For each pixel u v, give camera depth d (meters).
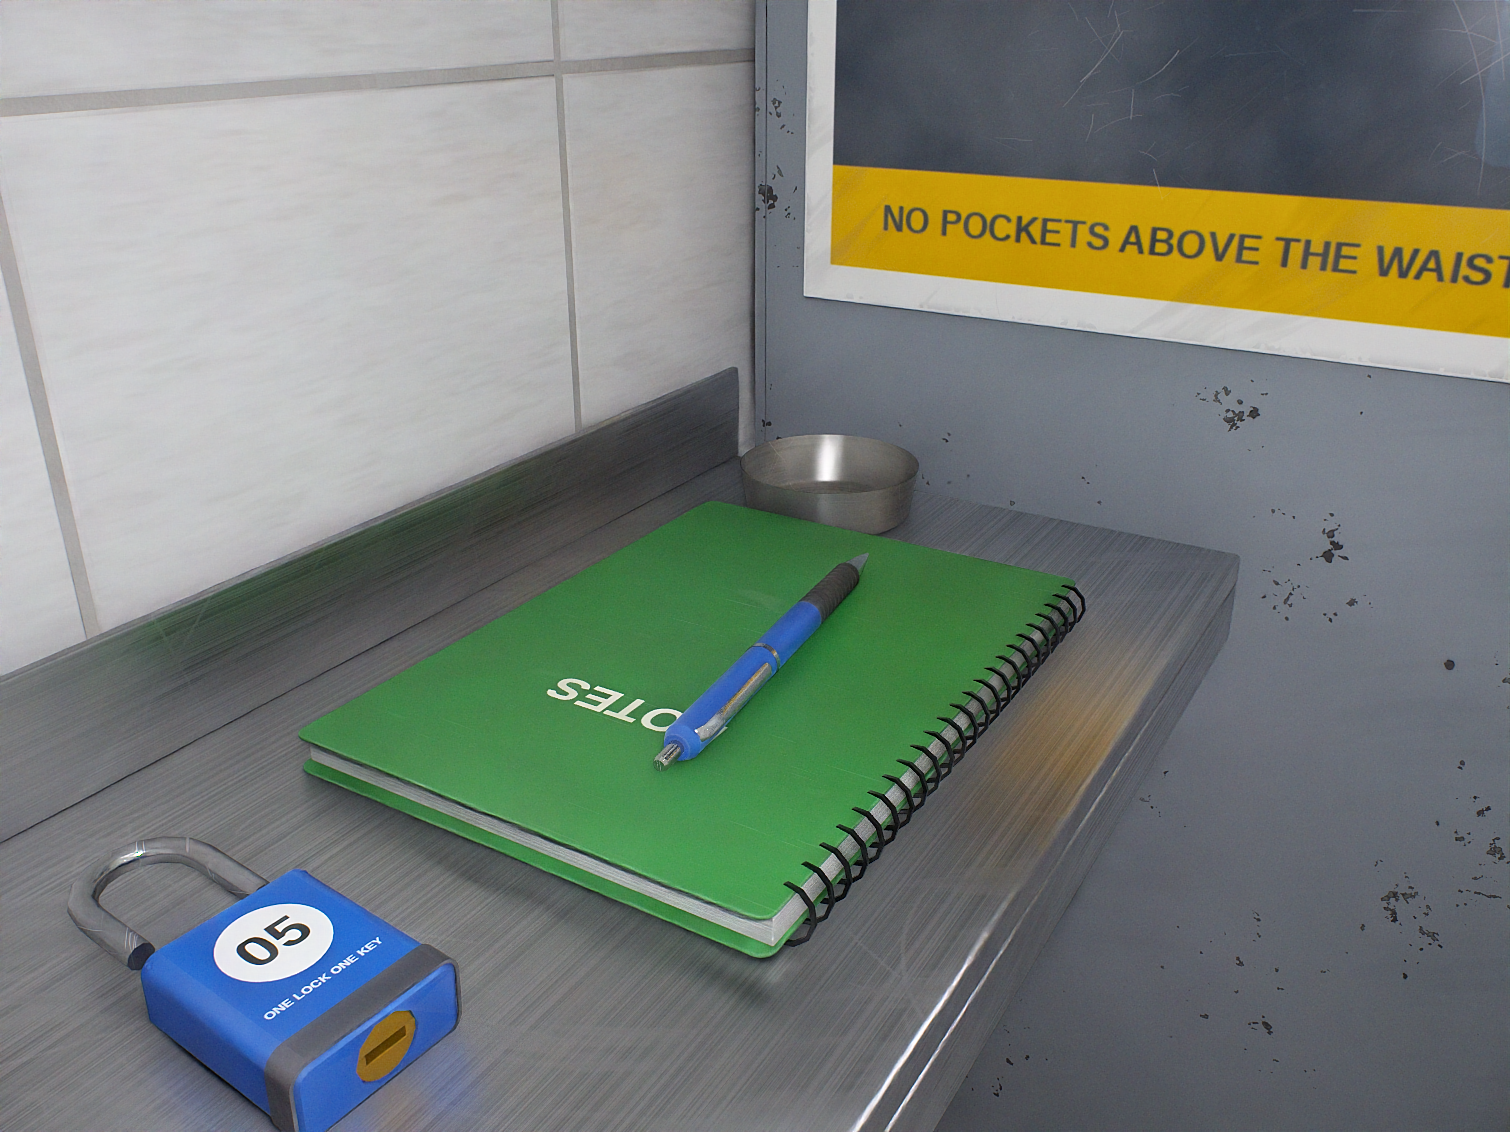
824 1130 0.233
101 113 0.305
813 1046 0.252
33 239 0.297
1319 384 0.458
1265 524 0.485
